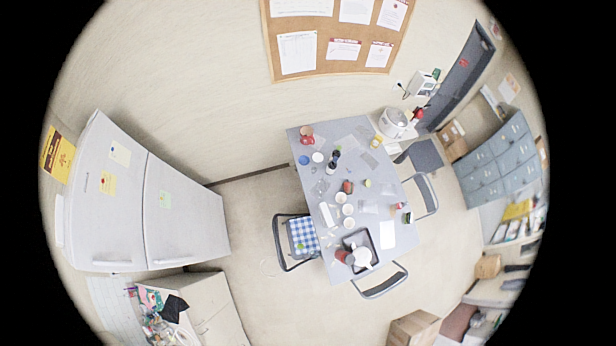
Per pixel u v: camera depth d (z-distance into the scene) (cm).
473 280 100.9
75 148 19.8
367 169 109.1
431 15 32.4
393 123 106.6
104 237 25.6
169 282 81.9
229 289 138.6
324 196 102.9
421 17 37.2
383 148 115.4
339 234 93.4
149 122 69.3
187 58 48.6
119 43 18.5
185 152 110.7
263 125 113.0
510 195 128.2
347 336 110.5
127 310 34.6
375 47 63.9
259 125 111.7
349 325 117.4
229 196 179.9
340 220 96.7
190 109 76.9
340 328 116.7
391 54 68.3
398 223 93.4
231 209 174.1
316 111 113.1
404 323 94.0
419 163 189.3
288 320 124.5
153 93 54.8
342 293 135.5
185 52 45.3
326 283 141.3
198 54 49.4
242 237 162.2
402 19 42.4
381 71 82.3
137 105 54.3
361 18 46.5
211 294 98.5
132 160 53.5
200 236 105.6
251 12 39.5
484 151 108.5
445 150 193.5
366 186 100.9
